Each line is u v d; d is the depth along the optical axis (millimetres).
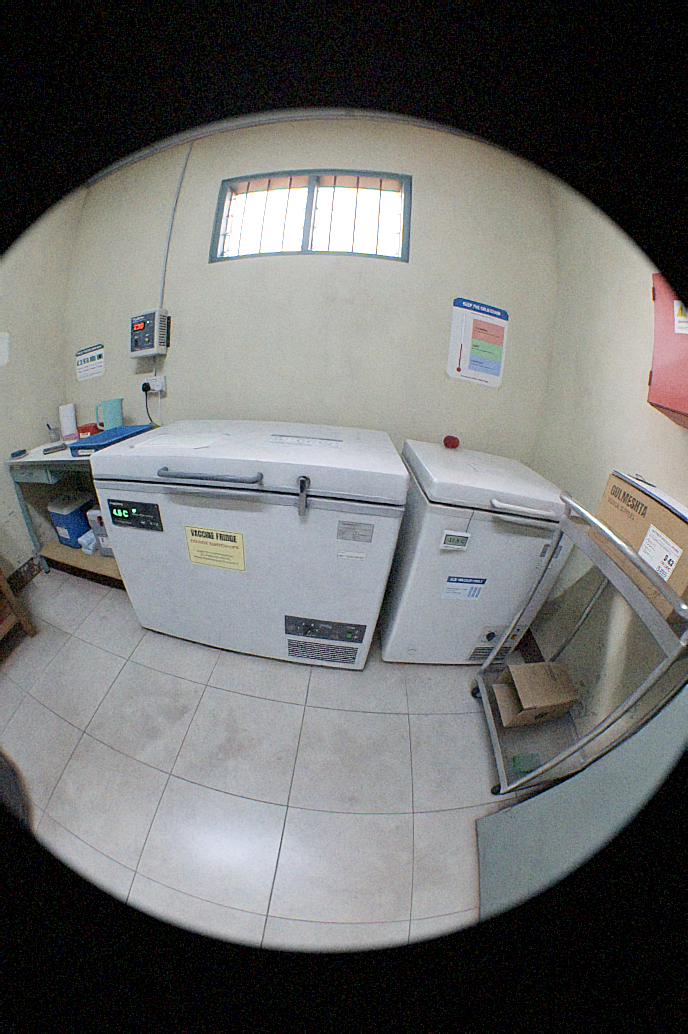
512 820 404
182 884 337
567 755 400
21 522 1216
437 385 1253
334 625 1004
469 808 610
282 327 1193
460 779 716
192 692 983
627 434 650
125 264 983
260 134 536
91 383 1361
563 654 907
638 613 339
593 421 835
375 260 983
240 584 964
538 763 583
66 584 1361
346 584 914
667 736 150
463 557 893
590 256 532
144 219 830
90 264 944
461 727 908
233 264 1029
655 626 286
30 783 404
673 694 305
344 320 1154
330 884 414
